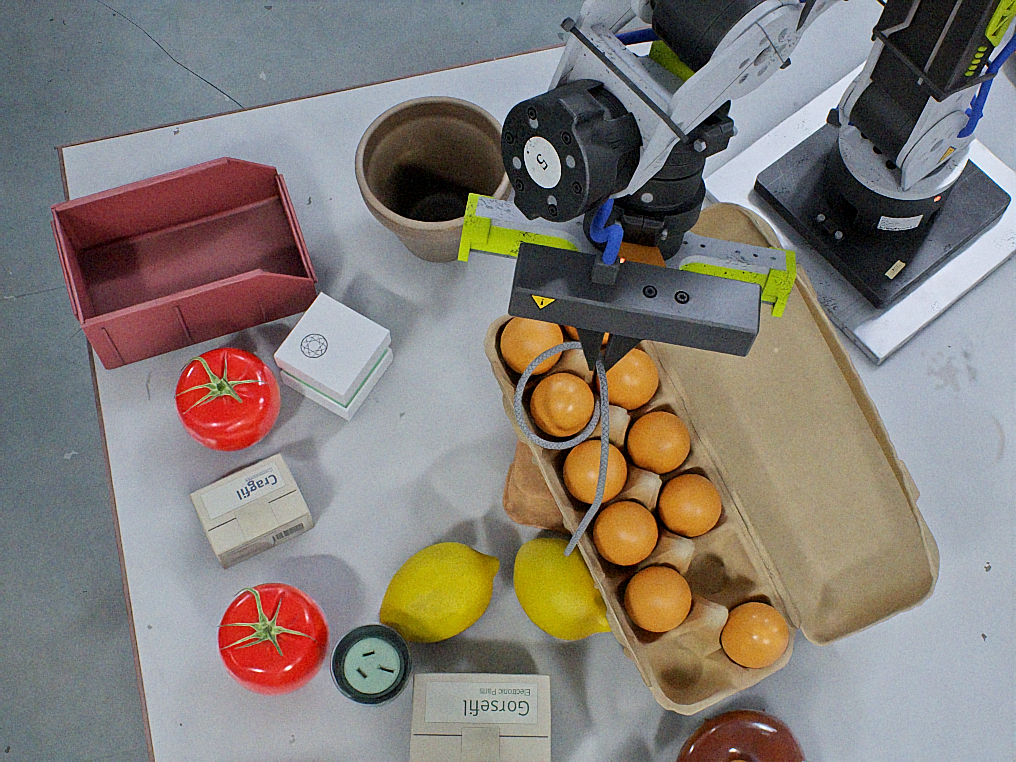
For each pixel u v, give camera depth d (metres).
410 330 1.136
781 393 1.024
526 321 1.002
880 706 1.022
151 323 1.079
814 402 1.011
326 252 1.163
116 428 1.102
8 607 1.826
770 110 1.220
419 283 1.153
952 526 1.076
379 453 1.095
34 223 2.045
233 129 1.209
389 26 2.183
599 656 1.035
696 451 1.029
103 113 2.118
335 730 1.013
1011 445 1.101
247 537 1.032
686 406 1.032
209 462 1.092
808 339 1.004
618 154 0.722
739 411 1.047
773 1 0.697
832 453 1.009
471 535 1.070
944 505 1.082
